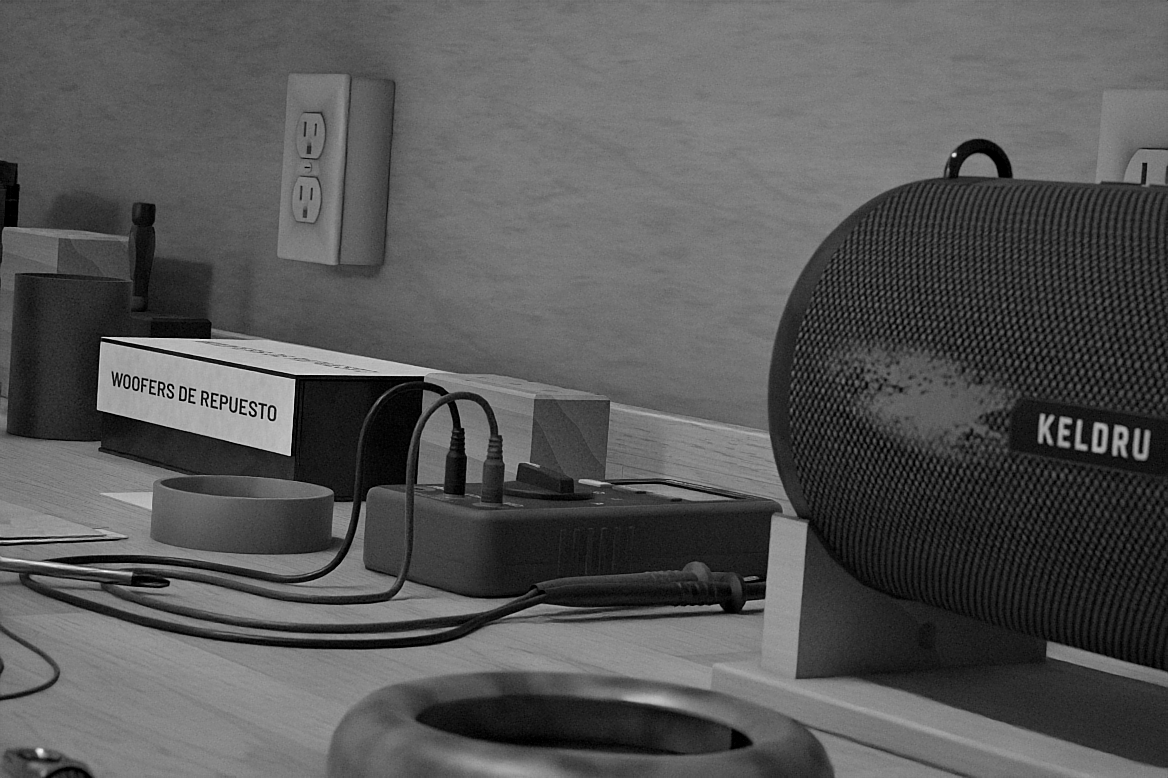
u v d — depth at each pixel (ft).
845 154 4.183
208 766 2.487
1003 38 3.904
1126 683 3.052
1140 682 3.065
